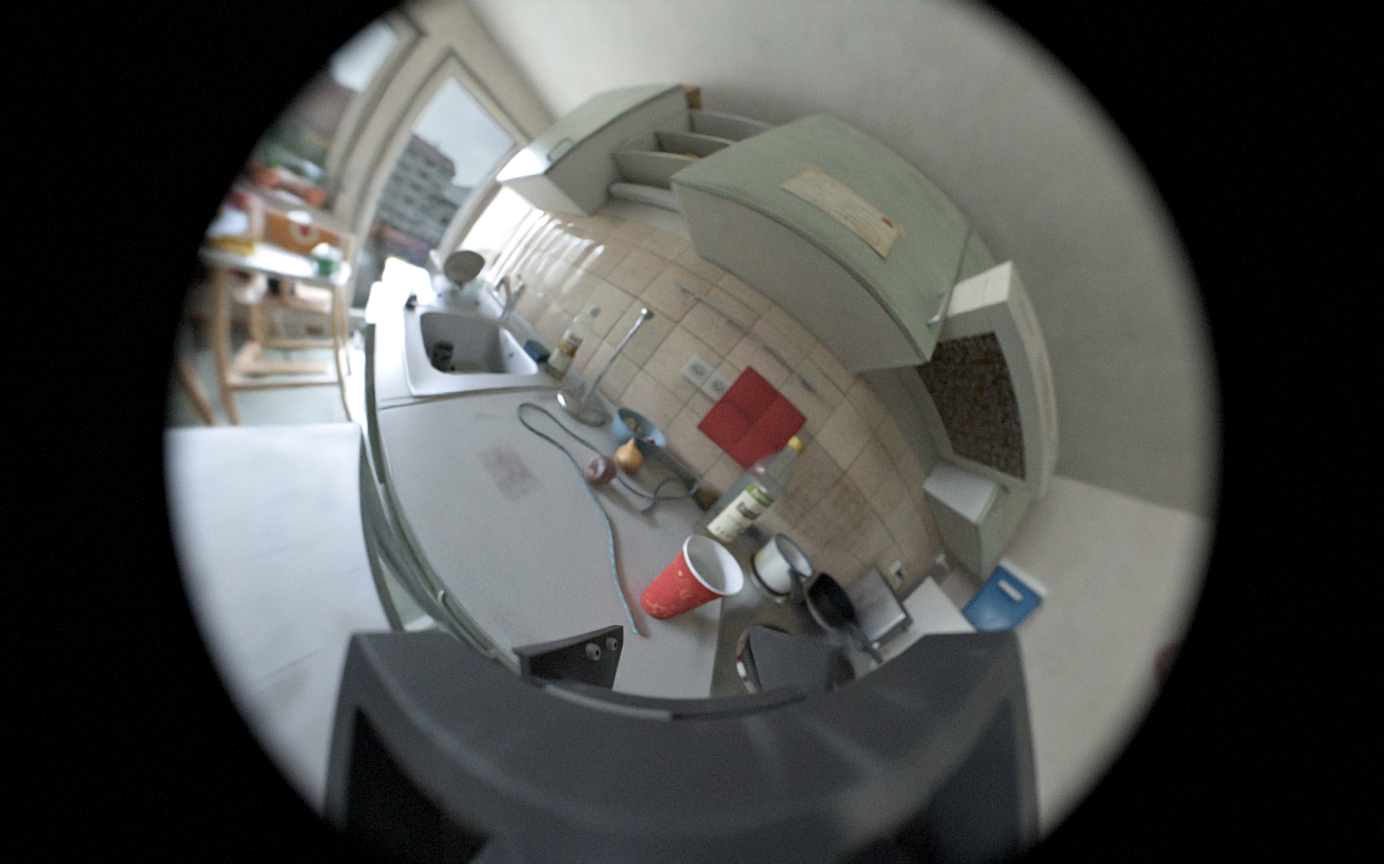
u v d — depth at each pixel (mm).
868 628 373
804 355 547
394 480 74
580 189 352
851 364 484
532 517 230
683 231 514
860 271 201
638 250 540
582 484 353
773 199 192
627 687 119
